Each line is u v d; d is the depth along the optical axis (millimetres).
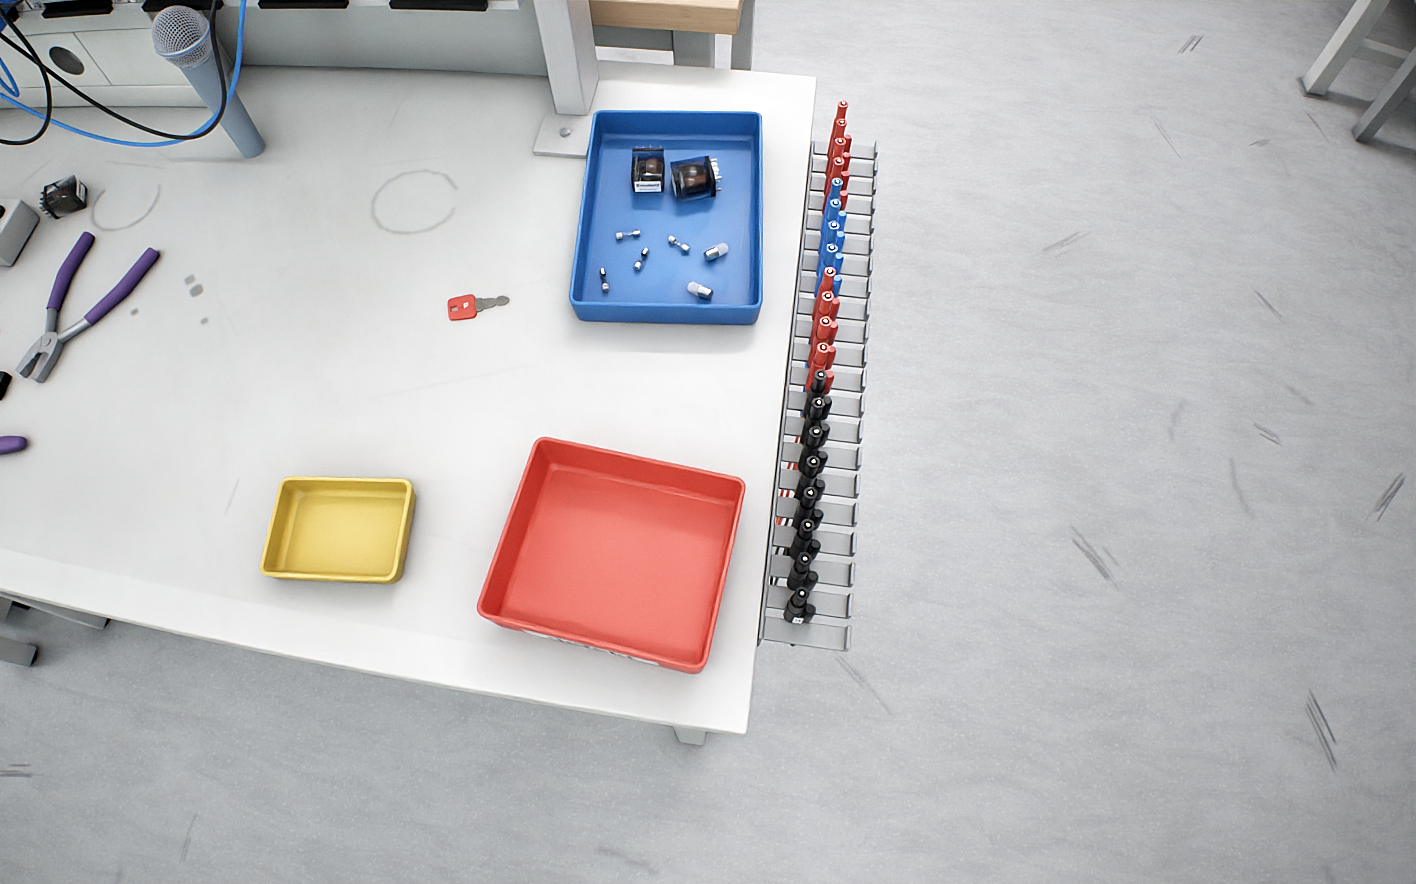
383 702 1271
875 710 1242
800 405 590
